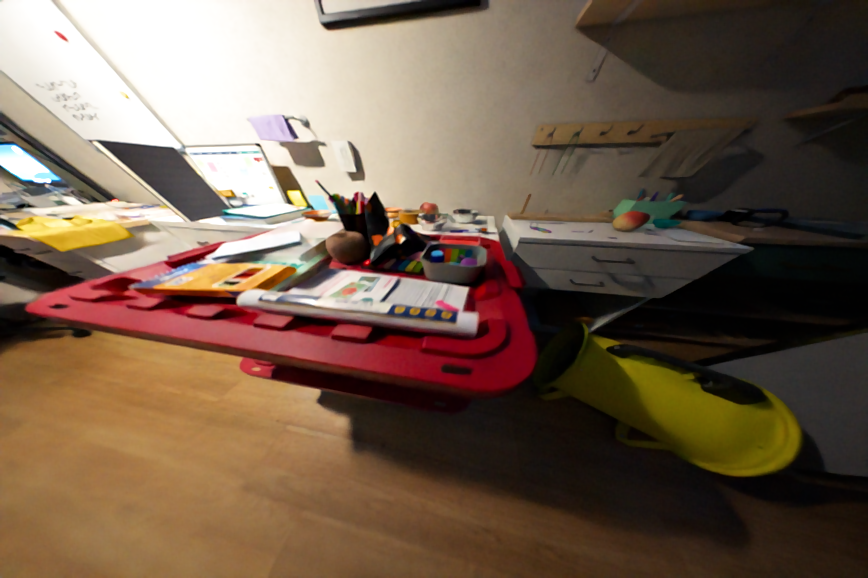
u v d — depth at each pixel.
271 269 0.287
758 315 0.718
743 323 0.981
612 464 0.563
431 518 0.476
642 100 0.499
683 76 0.459
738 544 0.442
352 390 0.443
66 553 0.433
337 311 0.195
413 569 0.415
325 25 0.485
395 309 0.191
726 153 0.552
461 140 0.633
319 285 0.282
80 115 0.770
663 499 0.503
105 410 0.693
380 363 0.162
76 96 0.715
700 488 0.520
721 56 0.429
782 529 0.461
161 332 0.193
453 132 0.619
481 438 0.619
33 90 0.724
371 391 0.441
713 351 0.916
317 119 0.653
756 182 0.593
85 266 0.715
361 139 0.679
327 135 0.687
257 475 0.544
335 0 0.451
